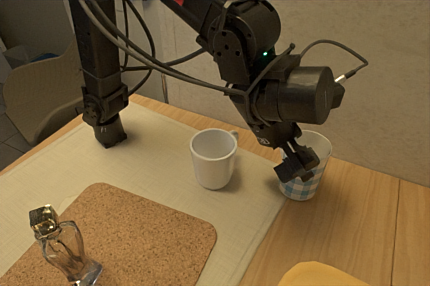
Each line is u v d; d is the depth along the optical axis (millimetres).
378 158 580
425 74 454
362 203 539
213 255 465
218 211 525
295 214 521
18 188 562
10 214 520
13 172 591
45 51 2483
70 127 695
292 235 492
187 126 697
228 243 480
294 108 312
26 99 1804
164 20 619
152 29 1823
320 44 499
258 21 301
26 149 2139
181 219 508
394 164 572
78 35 465
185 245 473
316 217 517
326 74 310
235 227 502
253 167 602
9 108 1753
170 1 329
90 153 631
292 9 486
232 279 438
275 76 312
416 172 561
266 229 499
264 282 436
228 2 281
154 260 455
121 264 450
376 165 592
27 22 2356
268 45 323
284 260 460
